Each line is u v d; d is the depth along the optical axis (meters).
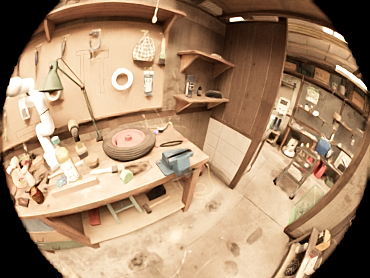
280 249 0.637
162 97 0.962
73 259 0.305
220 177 1.645
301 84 1.889
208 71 1.155
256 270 0.503
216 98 1.162
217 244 0.843
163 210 0.992
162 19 0.577
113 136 0.721
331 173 1.420
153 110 1.016
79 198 0.353
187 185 0.911
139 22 0.513
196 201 1.311
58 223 0.277
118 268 0.472
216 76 1.259
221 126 1.439
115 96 0.721
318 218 0.476
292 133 2.452
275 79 0.770
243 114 1.154
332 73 1.009
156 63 0.779
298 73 1.717
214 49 1.039
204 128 1.595
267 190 1.473
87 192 0.397
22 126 0.244
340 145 1.176
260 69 0.854
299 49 1.395
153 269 0.563
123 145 0.684
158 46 0.708
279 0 0.232
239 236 0.905
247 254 0.699
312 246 0.284
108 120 0.797
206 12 0.721
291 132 2.473
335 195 0.364
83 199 0.359
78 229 0.502
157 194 1.088
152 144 0.723
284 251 0.592
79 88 0.520
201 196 1.382
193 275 0.548
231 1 0.501
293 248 0.514
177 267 0.616
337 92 0.963
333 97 1.185
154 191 1.121
